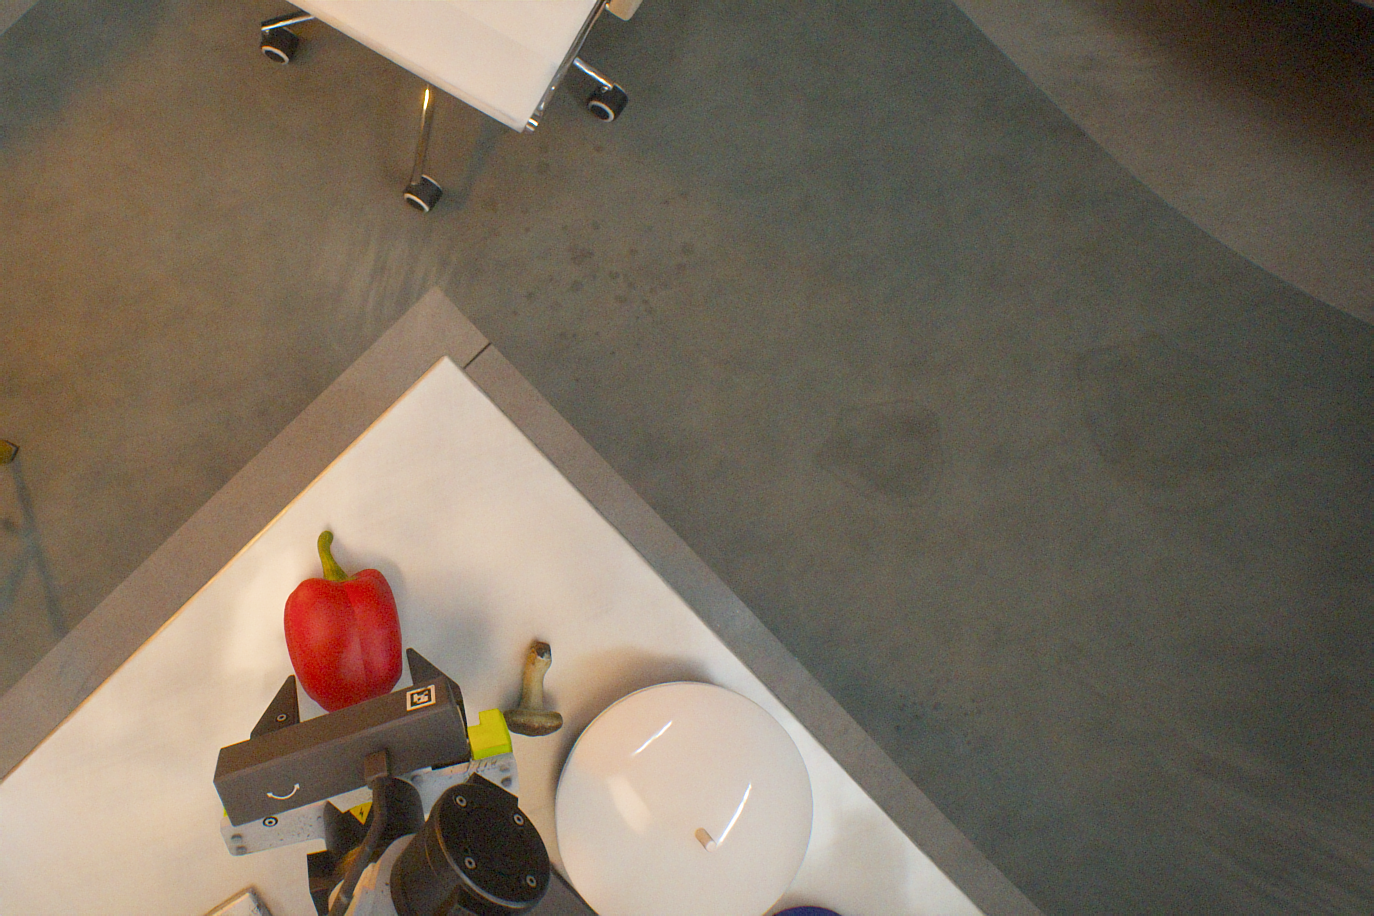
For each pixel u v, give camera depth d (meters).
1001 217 1.473
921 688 1.415
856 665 1.417
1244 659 1.424
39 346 1.442
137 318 1.447
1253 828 1.407
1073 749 1.410
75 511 1.424
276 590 0.572
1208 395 1.454
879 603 1.425
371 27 0.979
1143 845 1.402
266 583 0.573
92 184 1.463
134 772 0.563
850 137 1.480
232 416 1.437
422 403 0.582
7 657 1.406
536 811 0.564
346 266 1.457
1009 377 1.453
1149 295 1.466
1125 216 1.475
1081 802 1.405
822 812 0.565
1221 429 1.450
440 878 0.341
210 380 1.441
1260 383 1.456
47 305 1.447
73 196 1.461
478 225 1.464
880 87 1.487
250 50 1.481
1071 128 1.486
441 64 0.976
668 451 1.440
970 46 1.494
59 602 1.413
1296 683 1.423
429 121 1.360
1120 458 1.445
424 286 1.456
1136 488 1.442
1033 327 1.460
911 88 1.488
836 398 1.448
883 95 1.486
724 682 0.571
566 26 0.982
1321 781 1.414
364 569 0.574
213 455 1.432
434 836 0.347
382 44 0.984
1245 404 1.454
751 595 1.424
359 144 1.472
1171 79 1.493
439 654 0.570
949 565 1.430
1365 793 1.414
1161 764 1.411
